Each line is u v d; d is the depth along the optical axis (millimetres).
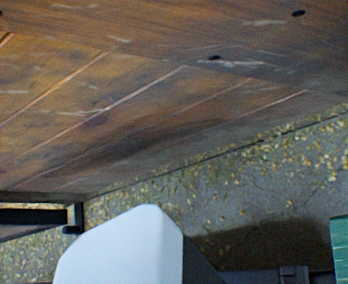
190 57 802
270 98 1079
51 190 1833
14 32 683
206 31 724
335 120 1161
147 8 652
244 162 1357
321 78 928
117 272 74
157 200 1615
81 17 661
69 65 851
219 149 1428
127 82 938
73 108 1045
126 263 74
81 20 668
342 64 873
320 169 1182
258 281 915
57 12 644
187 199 1507
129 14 663
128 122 1162
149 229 76
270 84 1002
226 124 1230
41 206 2191
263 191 1302
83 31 696
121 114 1106
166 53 782
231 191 1384
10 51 786
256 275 916
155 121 1179
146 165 1567
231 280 885
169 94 1015
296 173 1231
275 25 722
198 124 1214
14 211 1830
